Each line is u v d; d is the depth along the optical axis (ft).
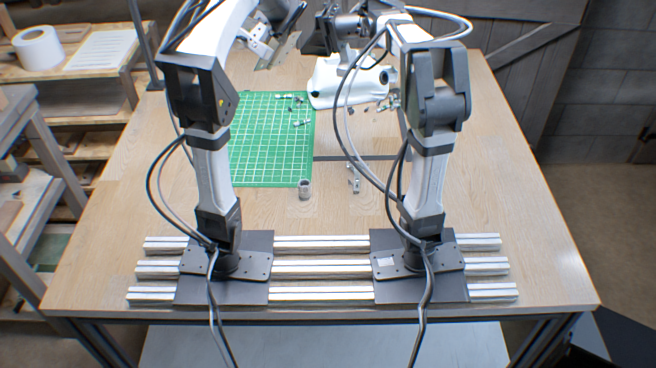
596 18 5.866
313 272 3.116
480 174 3.922
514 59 5.860
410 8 2.866
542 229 3.472
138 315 3.043
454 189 3.794
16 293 5.506
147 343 4.729
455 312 3.028
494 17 5.406
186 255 3.145
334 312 3.004
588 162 7.841
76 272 3.218
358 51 4.438
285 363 4.581
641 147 7.491
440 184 2.598
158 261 3.172
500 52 5.735
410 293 2.953
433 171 2.508
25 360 5.327
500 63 5.849
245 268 3.066
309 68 5.206
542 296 3.047
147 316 3.051
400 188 2.840
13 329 5.628
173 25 2.225
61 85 5.847
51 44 4.843
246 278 3.009
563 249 3.330
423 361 4.578
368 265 3.160
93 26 5.689
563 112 7.037
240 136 4.310
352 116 4.534
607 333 4.277
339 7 3.126
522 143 4.221
